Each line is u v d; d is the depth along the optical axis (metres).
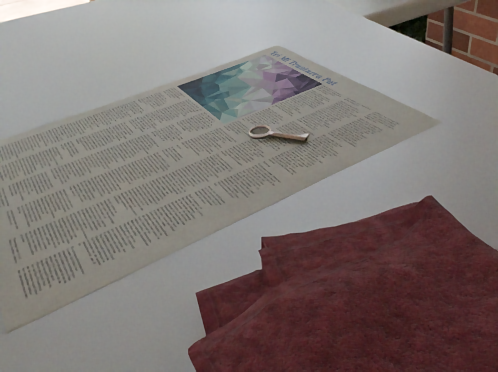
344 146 0.481
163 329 0.332
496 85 0.539
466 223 0.378
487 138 0.463
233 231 0.401
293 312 0.292
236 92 0.605
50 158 0.529
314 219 0.401
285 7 0.837
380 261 0.321
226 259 0.376
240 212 0.419
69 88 0.672
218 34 0.774
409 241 0.334
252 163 0.477
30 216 0.450
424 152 0.457
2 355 0.332
